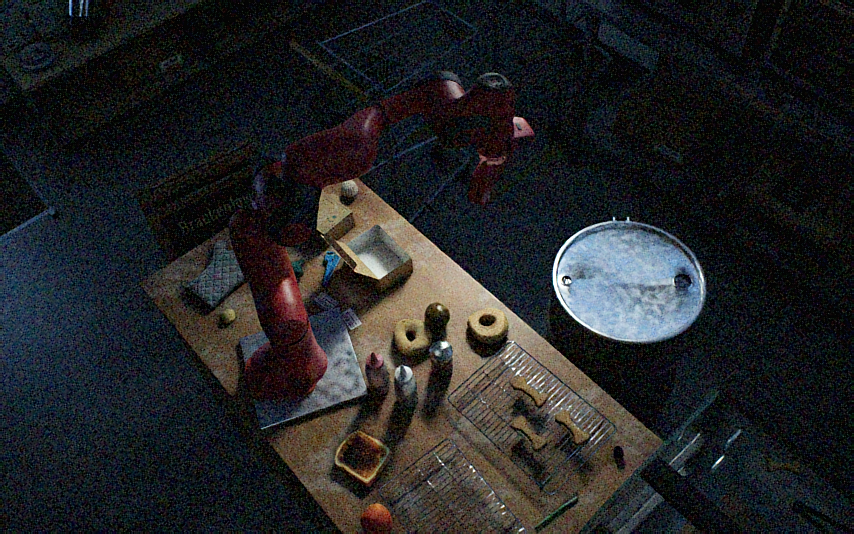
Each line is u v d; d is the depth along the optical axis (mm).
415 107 1700
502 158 1779
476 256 3510
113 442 3090
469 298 2297
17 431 3144
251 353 2215
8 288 3567
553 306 2588
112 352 3333
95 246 3680
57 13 3822
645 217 3581
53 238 3725
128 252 3647
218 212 2973
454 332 2232
